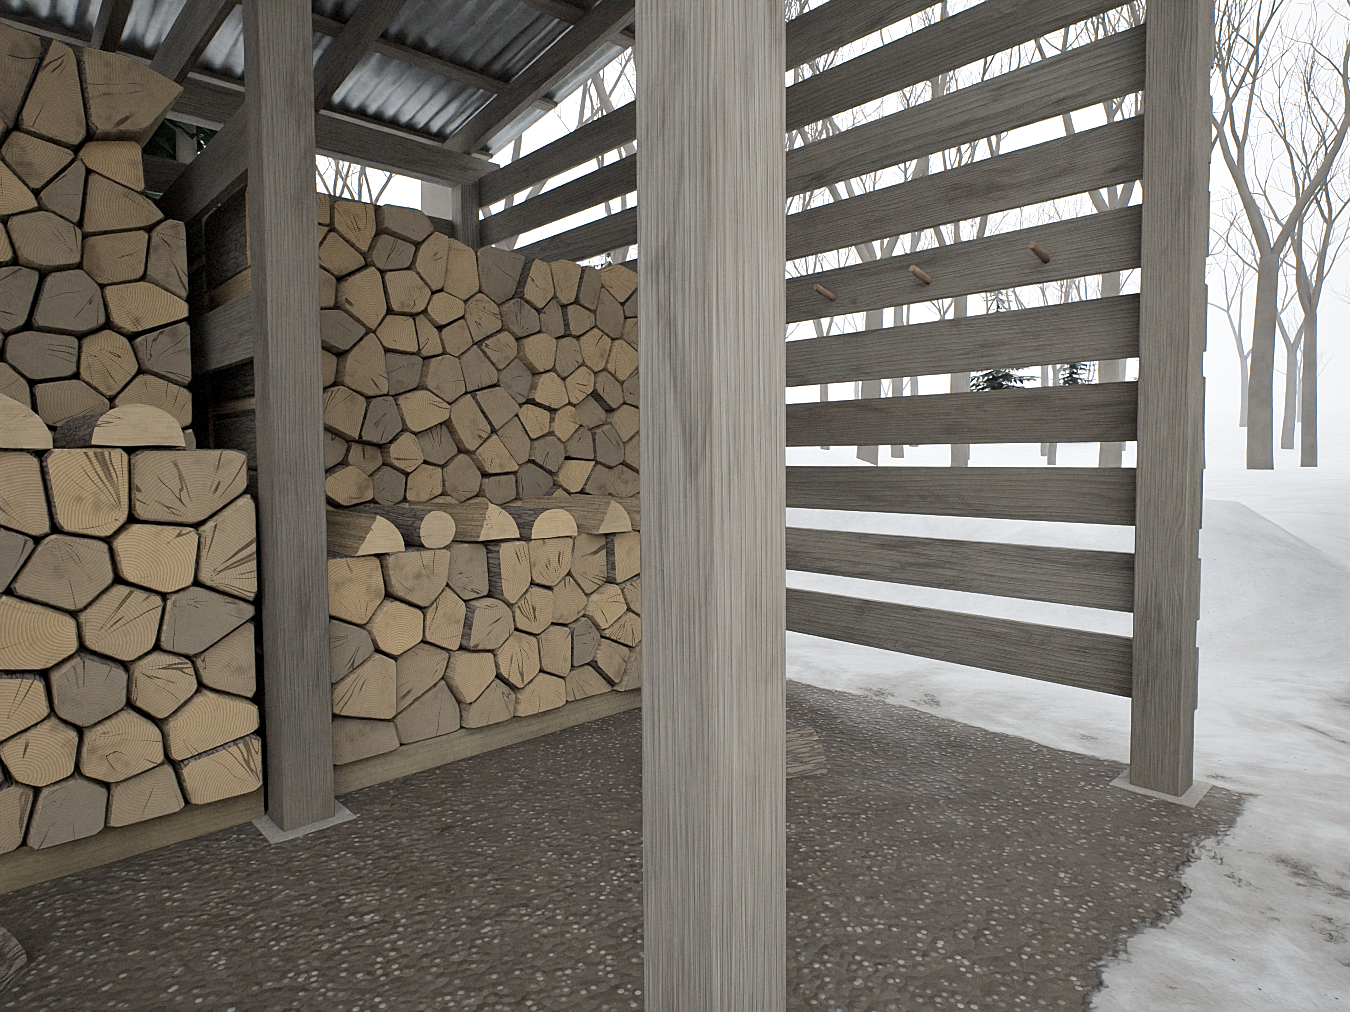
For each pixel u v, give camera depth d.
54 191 1.619
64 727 1.307
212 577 1.450
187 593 1.432
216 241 2.063
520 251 3.465
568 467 2.509
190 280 2.332
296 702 1.502
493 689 1.882
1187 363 1.577
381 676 1.674
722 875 0.665
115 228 1.706
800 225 2.367
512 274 2.391
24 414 1.264
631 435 2.703
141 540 1.377
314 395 1.507
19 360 1.599
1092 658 1.817
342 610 1.635
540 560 1.956
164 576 1.402
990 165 1.945
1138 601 1.658
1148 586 1.643
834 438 2.309
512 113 3.365
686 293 0.658
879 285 2.181
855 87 2.212
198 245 2.195
